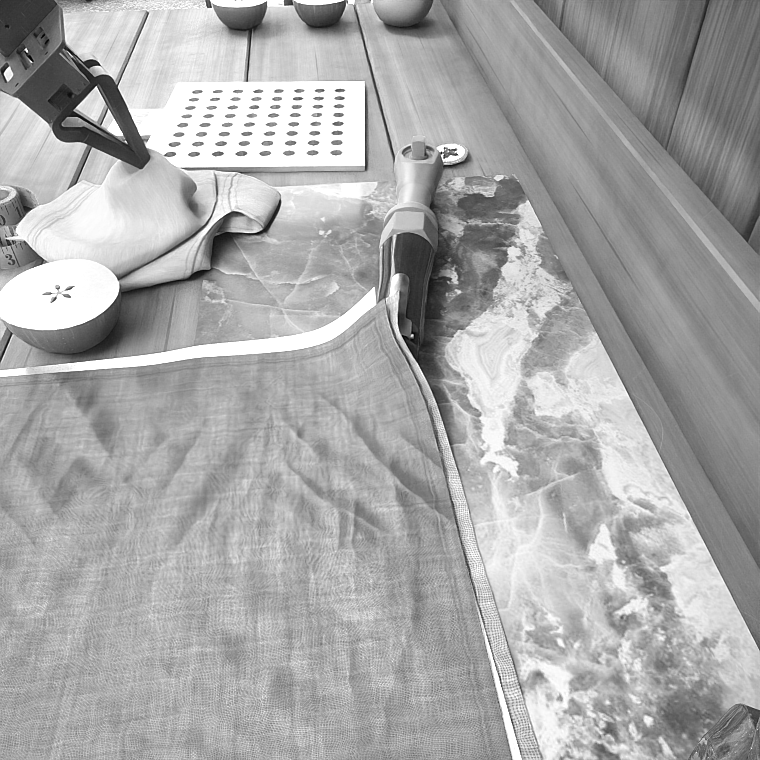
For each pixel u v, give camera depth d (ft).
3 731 0.909
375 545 1.098
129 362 1.430
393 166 2.066
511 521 1.147
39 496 1.181
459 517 1.148
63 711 0.927
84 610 1.031
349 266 1.675
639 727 0.915
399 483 1.186
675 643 0.997
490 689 0.936
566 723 0.918
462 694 0.931
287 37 2.885
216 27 2.978
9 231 1.728
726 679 0.960
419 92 2.464
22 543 1.115
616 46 1.760
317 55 2.734
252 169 2.036
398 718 0.909
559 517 1.153
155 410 1.321
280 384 1.361
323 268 1.670
